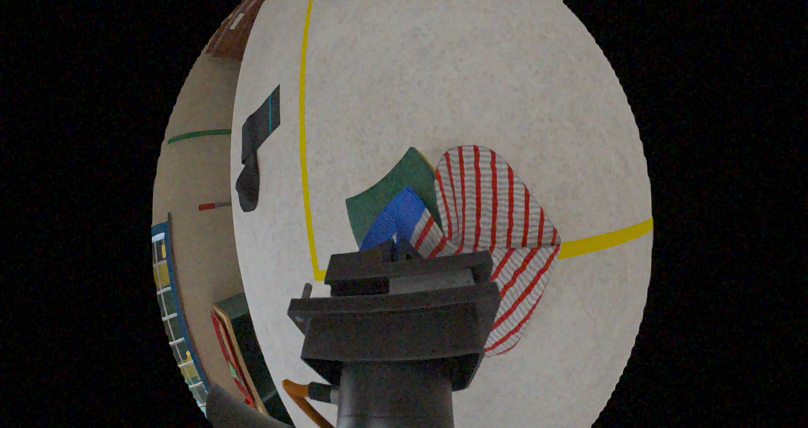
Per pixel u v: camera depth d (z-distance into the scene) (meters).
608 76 0.085
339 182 0.230
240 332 0.840
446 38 0.163
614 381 0.098
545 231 0.148
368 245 0.180
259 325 0.368
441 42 0.166
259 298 0.347
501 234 0.164
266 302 0.335
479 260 0.097
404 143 0.194
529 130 0.148
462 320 0.082
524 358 0.167
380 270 0.102
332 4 0.211
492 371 0.182
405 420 0.061
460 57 0.162
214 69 0.618
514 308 0.152
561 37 0.110
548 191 0.147
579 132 0.126
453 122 0.174
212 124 0.726
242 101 0.330
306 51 0.236
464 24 0.153
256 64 0.303
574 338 0.143
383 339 0.081
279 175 0.276
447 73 0.169
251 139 0.295
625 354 0.095
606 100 0.100
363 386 0.072
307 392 0.094
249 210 0.324
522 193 0.153
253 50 0.315
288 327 0.311
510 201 0.158
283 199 0.276
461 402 0.199
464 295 0.085
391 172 0.174
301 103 0.245
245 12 0.360
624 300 0.110
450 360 0.122
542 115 0.140
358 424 0.061
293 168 0.261
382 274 0.100
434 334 0.080
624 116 0.087
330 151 0.231
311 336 0.085
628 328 0.101
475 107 0.164
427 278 0.098
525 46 0.133
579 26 0.083
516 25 0.131
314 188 0.247
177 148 0.488
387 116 0.198
